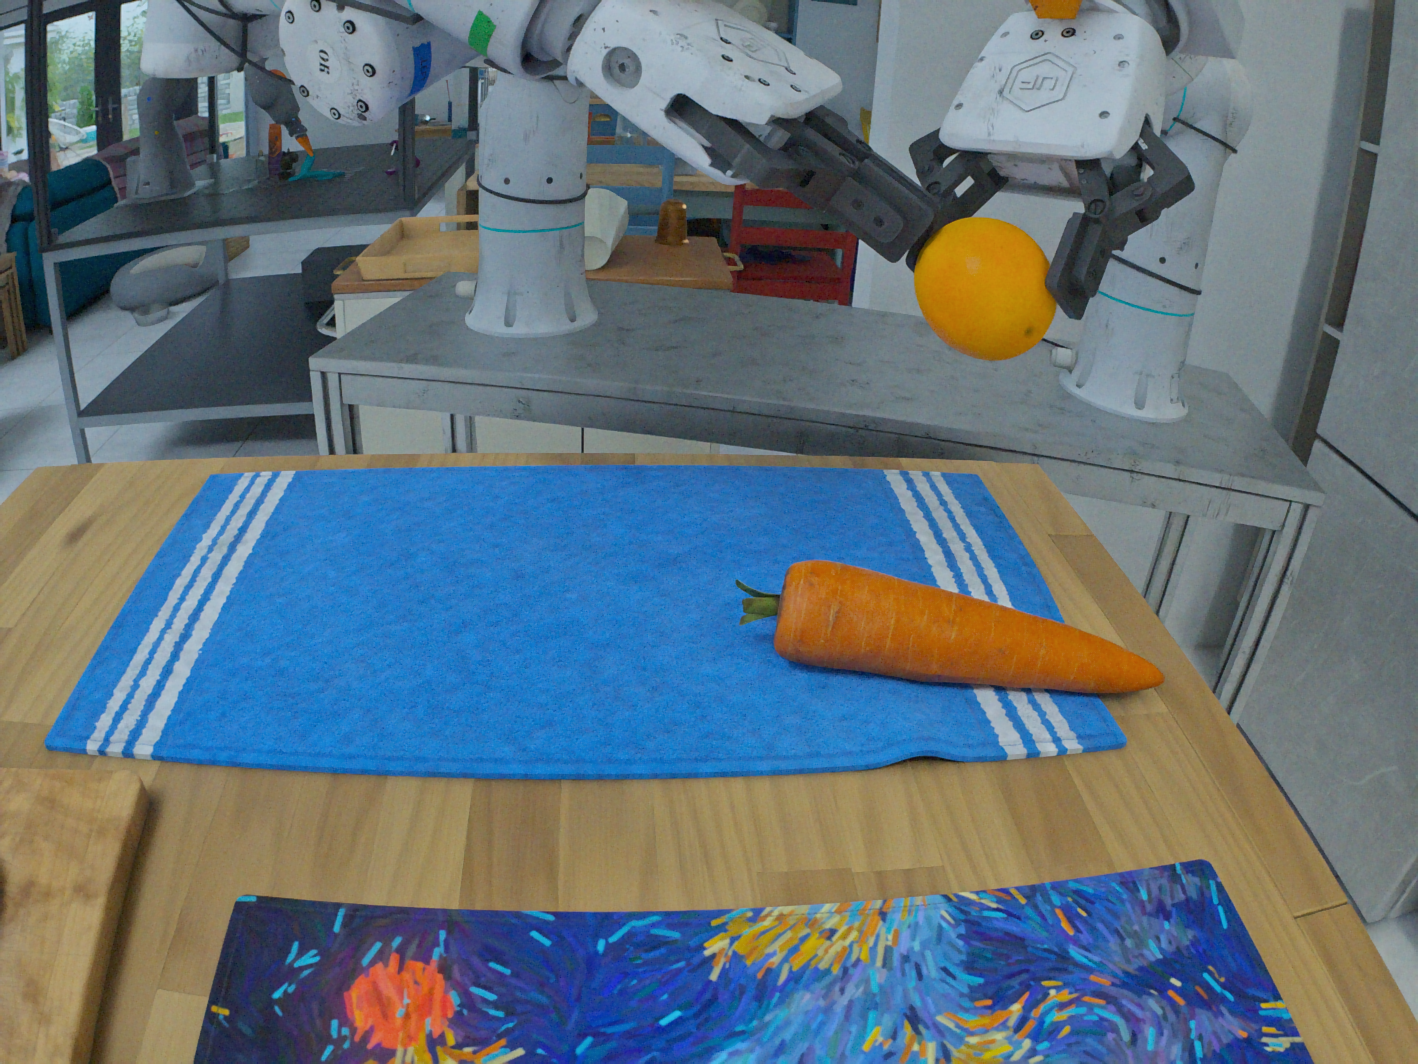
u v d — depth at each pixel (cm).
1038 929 40.5
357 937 37.6
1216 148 83.9
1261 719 180.6
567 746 49.3
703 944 39.4
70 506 67.9
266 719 48.6
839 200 40.4
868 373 102.0
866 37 478.8
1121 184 41.4
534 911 40.2
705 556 66.5
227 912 37.7
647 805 46.7
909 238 40.9
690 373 98.2
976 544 70.4
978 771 50.0
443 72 48.9
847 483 77.6
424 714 50.5
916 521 72.8
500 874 42.0
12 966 30.1
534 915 40.0
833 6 467.8
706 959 38.7
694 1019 36.0
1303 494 87.0
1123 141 37.6
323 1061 31.9
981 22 142.7
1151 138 38.1
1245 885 42.5
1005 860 44.5
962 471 82.2
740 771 48.7
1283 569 92.4
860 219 40.5
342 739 48.1
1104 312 97.1
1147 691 56.6
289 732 48.0
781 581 64.4
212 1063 30.6
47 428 295.1
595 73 37.8
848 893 42.5
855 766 49.6
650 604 61.1
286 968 35.5
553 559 64.9
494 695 52.4
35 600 56.2
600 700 52.7
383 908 39.2
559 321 106.8
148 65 65.5
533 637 57.2
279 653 53.7
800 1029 35.8
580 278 108.3
